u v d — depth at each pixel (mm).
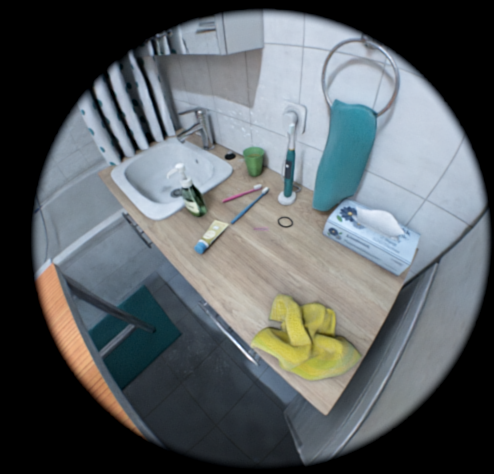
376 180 513
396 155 437
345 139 413
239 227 611
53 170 1156
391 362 354
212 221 629
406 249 470
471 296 236
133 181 865
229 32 384
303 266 525
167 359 1133
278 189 707
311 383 371
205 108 812
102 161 1418
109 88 748
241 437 897
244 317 454
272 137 671
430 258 530
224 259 546
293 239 577
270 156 738
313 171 645
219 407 986
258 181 737
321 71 427
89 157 1327
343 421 343
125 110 769
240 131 761
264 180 739
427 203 450
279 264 531
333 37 355
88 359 418
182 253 563
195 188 573
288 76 490
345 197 551
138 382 1052
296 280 503
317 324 380
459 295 274
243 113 688
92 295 752
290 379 378
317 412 517
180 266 538
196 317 1282
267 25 420
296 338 378
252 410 975
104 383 389
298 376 380
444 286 347
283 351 369
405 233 499
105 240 1063
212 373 1088
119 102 742
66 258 919
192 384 1054
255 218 630
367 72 365
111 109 713
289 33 406
